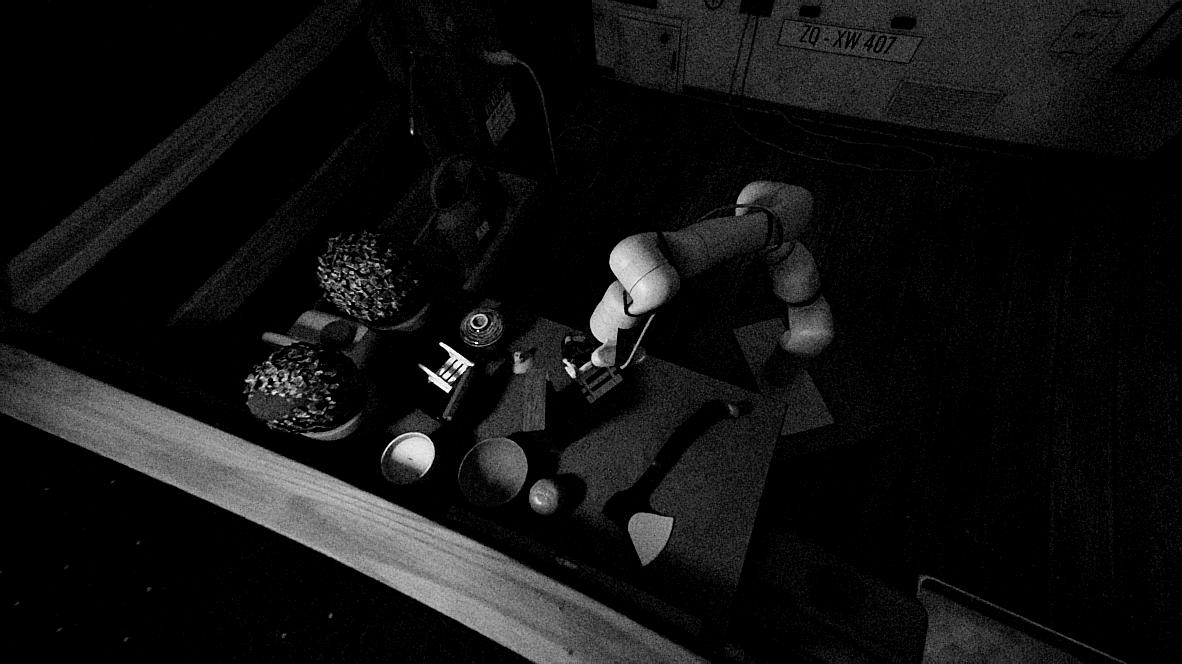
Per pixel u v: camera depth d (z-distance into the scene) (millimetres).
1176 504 1513
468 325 957
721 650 763
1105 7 1667
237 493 753
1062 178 2051
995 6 1747
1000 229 1964
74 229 1002
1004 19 1766
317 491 746
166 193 1059
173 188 1067
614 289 716
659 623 782
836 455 1499
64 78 2168
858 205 2062
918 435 1626
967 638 1274
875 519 1520
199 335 1243
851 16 1905
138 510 2156
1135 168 2003
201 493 757
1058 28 1742
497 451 897
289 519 731
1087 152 2017
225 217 2803
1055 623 1397
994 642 1269
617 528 845
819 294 1073
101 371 2418
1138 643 1375
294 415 754
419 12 1383
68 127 2186
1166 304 1787
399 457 864
